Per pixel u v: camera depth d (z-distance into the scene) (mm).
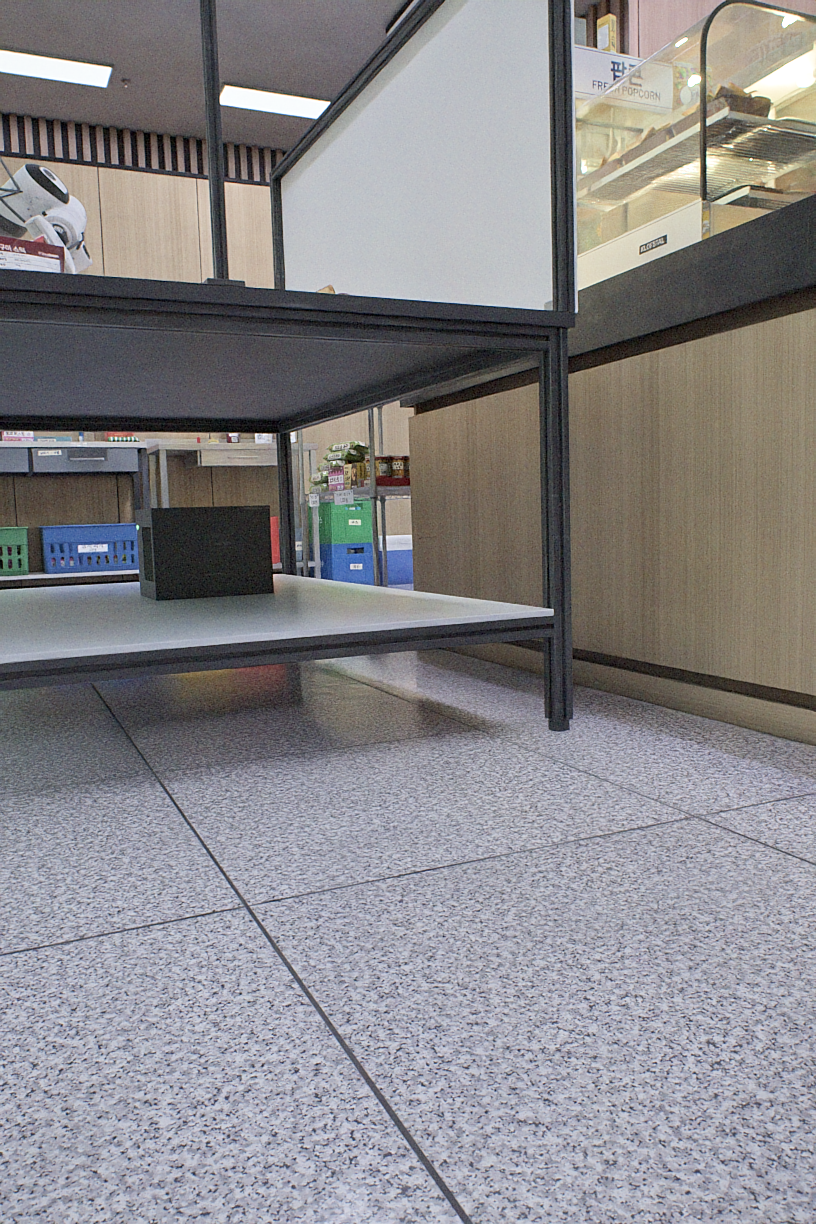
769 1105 645
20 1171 603
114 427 2898
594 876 1060
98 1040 754
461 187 2036
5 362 1877
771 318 1677
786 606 1632
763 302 1691
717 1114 637
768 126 1984
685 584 1864
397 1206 562
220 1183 586
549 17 1660
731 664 1763
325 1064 711
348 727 1861
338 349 1851
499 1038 738
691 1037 731
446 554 2824
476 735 1759
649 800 1332
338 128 2622
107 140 6859
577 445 2168
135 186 5314
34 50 5711
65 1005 811
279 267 3108
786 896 990
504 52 1849
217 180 1446
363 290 2545
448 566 2817
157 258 5392
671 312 1818
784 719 1659
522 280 1849
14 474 5140
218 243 1449
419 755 1624
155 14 5352
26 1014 798
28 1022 785
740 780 1415
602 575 2114
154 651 1434
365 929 942
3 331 1585
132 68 5975
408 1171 591
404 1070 700
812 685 1591
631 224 2301
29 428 2795
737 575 1733
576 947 889
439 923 951
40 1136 637
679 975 829
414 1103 660
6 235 2137
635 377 1961
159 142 7006
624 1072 688
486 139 1931
